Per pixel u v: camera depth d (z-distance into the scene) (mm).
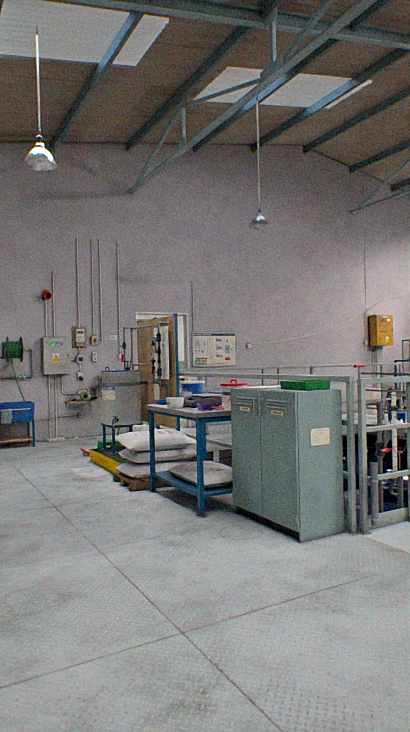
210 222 9648
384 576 2872
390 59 7156
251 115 8609
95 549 3387
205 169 9602
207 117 8335
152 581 2875
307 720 1745
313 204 10838
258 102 7727
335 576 2887
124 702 1858
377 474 3555
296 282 10614
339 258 11180
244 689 1916
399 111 9140
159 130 8586
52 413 8247
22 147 8044
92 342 8492
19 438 7703
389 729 1694
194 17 5111
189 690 1918
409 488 3813
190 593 2716
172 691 1914
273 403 3612
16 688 1952
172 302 9267
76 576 2965
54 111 7223
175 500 4533
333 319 11091
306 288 10739
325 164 11001
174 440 5147
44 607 2597
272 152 10337
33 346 8111
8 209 7942
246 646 2203
